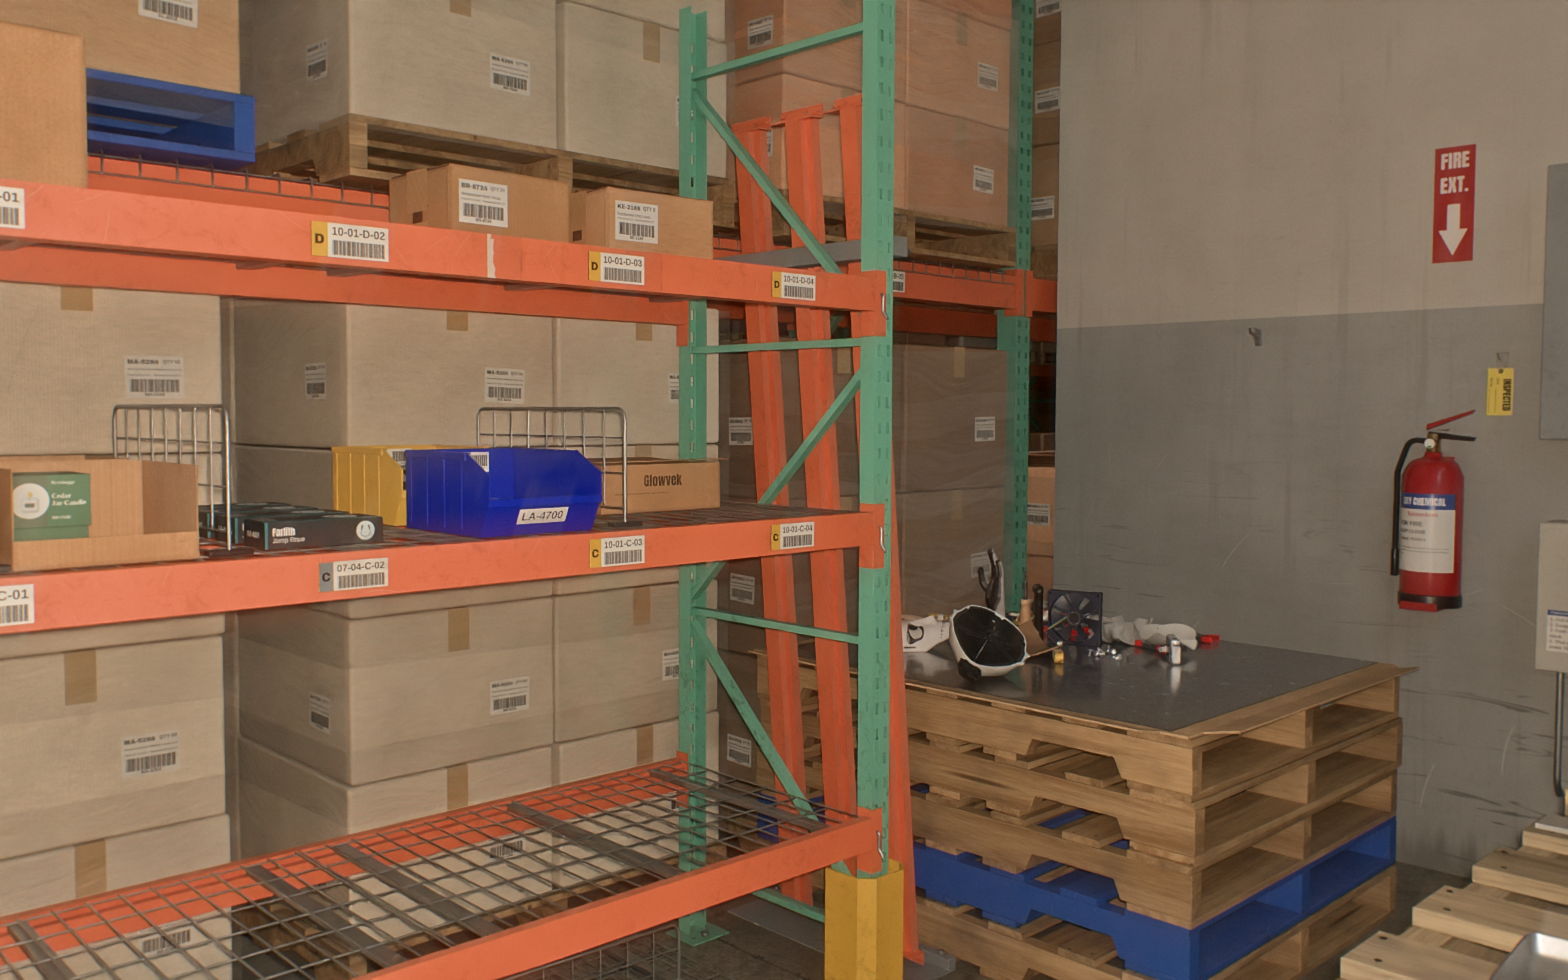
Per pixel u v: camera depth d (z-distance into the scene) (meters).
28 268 1.993
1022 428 4.224
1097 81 4.114
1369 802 3.143
